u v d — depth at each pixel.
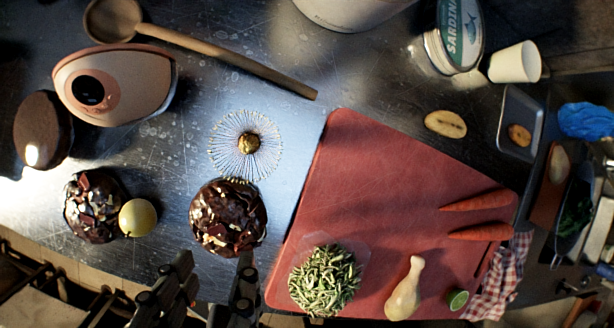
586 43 0.236
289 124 0.276
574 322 0.759
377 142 0.286
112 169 0.244
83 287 1.085
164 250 0.272
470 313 0.405
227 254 0.255
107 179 0.228
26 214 0.223
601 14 0.168
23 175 0.215
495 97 0.330
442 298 0.365
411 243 0.324
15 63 0.188
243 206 0.249
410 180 0.305
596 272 0.691
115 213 0.228
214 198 0.242
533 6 0.250
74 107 0.137
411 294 0.297
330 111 0.282
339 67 0.275
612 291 1.131
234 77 0.255
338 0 0.190
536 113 0.358
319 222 0.289
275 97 0.267
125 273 0.266
